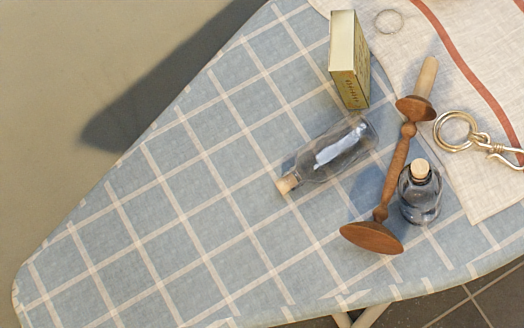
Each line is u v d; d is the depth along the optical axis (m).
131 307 0.873
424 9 1.010
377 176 0.928
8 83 1.007
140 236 0.903
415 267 0.887
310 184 0.925
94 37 1.028
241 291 0.879
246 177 0.929
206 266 0.890
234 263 0.891
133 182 0.928
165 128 0.954
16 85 1.017
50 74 1.035
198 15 1.104
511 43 0.992
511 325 1.734
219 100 0.967
